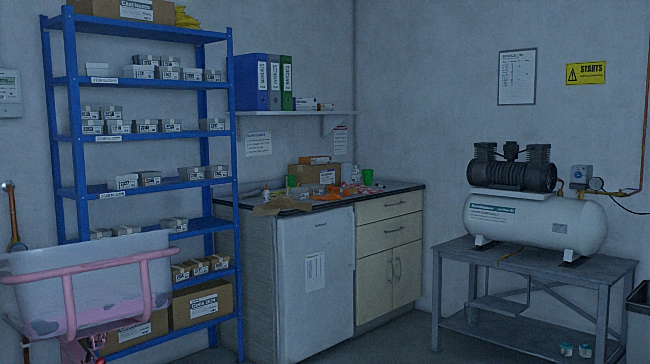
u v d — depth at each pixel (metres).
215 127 2.679
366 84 3.766
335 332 3.000
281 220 2.640
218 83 2.637
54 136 2.315
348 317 3.074
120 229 2.364
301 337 2.799
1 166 2.231
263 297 2.767
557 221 2.530
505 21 3.003
